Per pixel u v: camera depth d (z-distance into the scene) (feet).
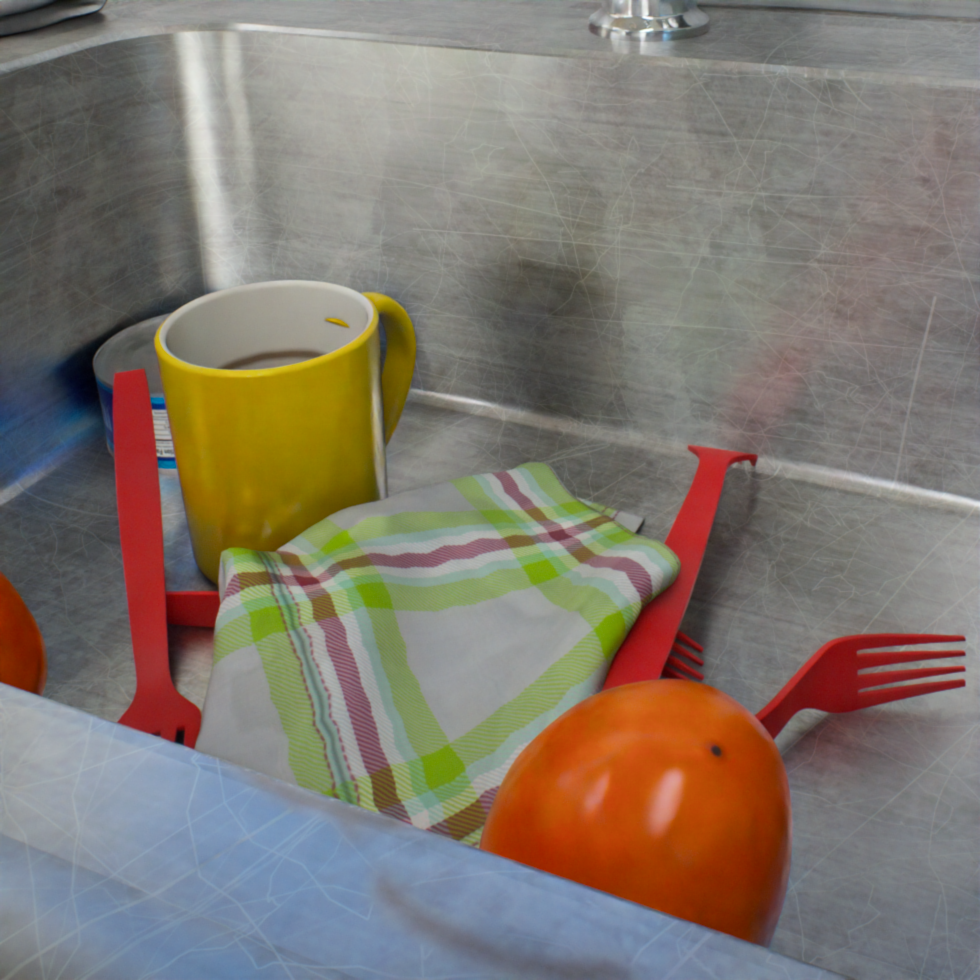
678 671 1.368
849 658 1.283
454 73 1.776
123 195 1.901
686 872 0.865
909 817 1.177
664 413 1.794
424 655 1.274
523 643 1.280
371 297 1.632
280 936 0.438
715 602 1.476
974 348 1.589
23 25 1.892
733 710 0.955
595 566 1.381
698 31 1.758
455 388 1.928
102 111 1.854
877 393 1.657
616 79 1.681
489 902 0.449
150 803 0.495
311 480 1.441
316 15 1.953
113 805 0.494
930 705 1.312
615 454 1.787
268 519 1.444
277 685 1.203
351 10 1.984
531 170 1.770
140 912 0.446
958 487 1.649
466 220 1.836
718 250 1.691
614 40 1.747
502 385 1.891
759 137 1.624
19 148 1.716
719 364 1.737
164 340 1.459
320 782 1.128
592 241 1.763
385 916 0.445
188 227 1.984
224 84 1.935
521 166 1.775
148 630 1.384
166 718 1.304
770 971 0.422
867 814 1.181
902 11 1.892
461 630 1.314
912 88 1.530
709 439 1.776
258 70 1.909
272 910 0.448
